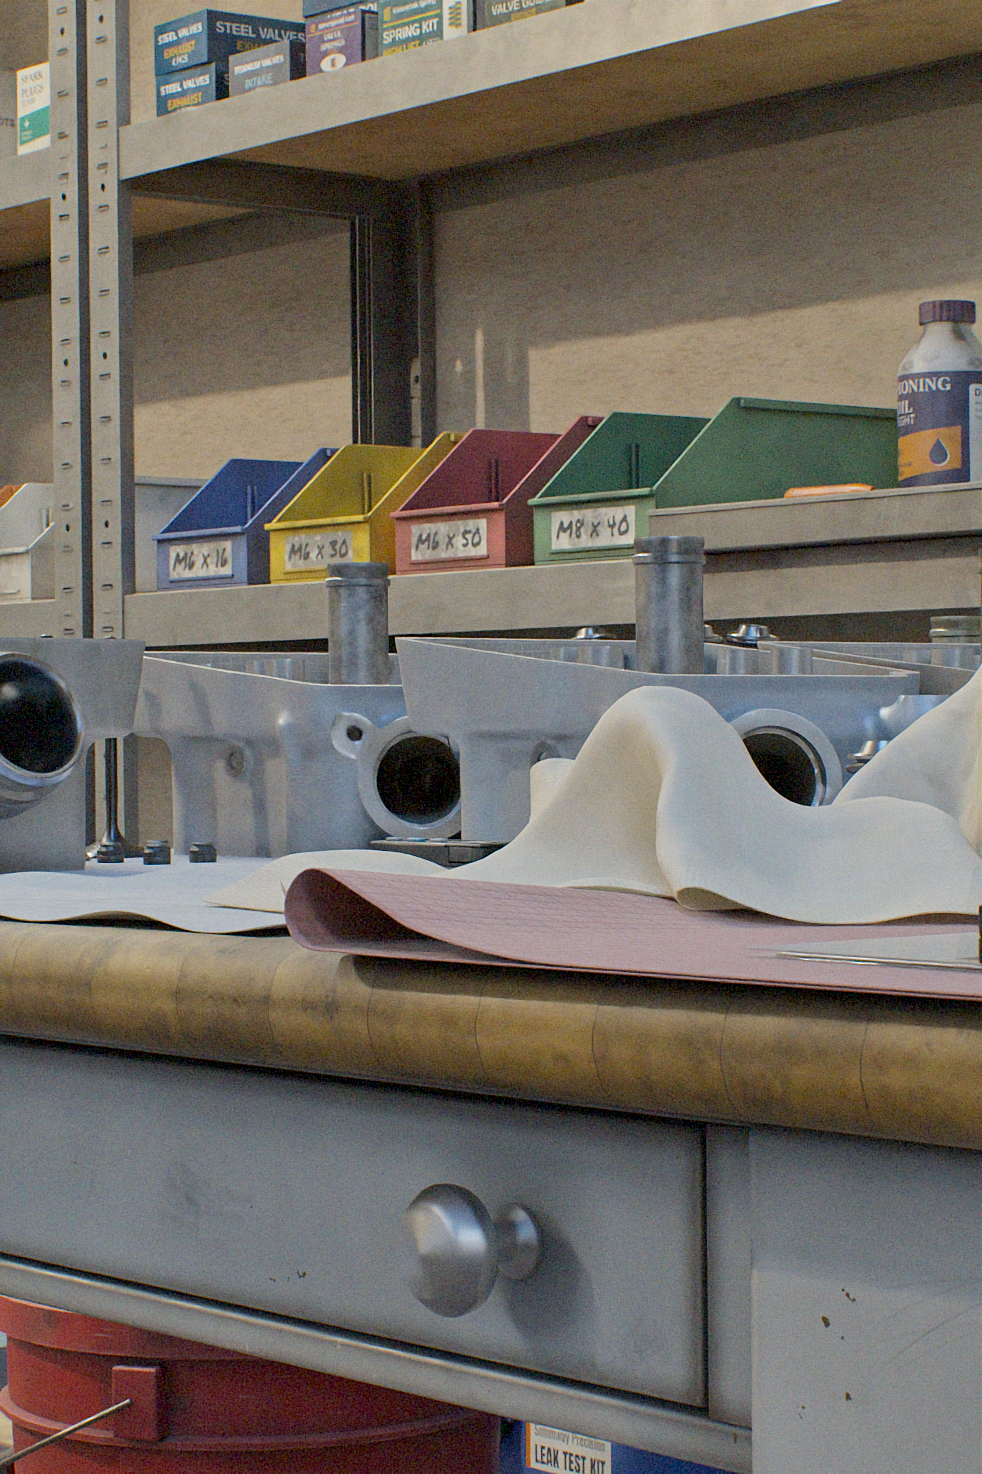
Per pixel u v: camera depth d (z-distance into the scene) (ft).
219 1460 6.032
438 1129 2.926
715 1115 2.399
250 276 11.276
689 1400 2.676
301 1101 3.085
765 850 3.100
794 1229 2.431
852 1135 2.389
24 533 10.772
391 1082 2.983
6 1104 3.496
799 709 4.146
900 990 2.197
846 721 4.179
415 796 4.895
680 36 7.848
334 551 9.037
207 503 9.821
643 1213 2.717
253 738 4.693
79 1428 6.034
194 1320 3.226
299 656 5.117
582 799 3.233
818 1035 2.272
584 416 8.646
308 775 4.607
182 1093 3.238
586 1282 2.773
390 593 8.744
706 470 8.137
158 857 4.482
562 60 8.181
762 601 7.652
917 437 8.139
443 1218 2.758
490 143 9.857
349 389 10.848
